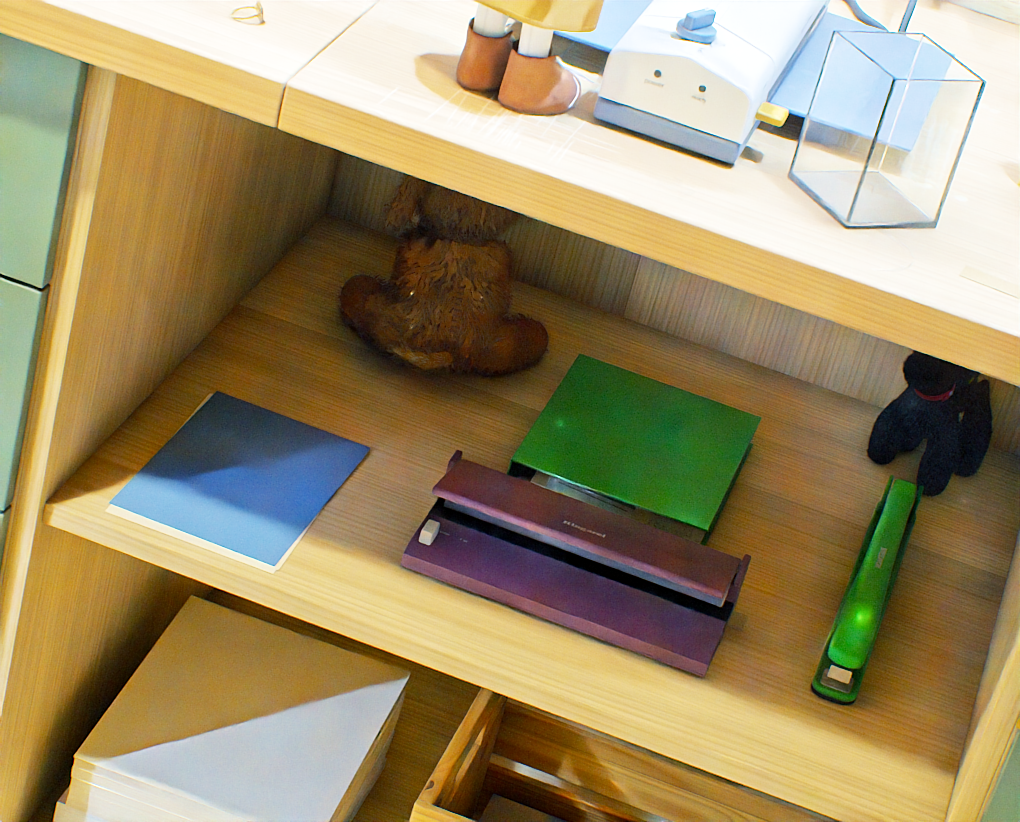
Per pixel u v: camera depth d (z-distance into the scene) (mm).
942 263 1801
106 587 2326
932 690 2139
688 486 2266
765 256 1761
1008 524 2404
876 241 1807
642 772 2416
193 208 2184
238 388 2291
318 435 2252
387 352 2344
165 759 2285
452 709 2632
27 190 1926
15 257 1952
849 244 1792
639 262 2551
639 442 2312
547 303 2566
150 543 2060
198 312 2306
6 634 2119
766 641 2143
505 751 2449
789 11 1975
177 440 2193
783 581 2229
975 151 1992
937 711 2114
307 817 2263
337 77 1831
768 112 1859
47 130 1901
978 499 2431
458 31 1956
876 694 2114
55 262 1966
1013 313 1758
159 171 2062
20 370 1991
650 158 1838
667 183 1808
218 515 2111
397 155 1805
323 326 2422
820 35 2059
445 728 2602
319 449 2233
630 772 2420
